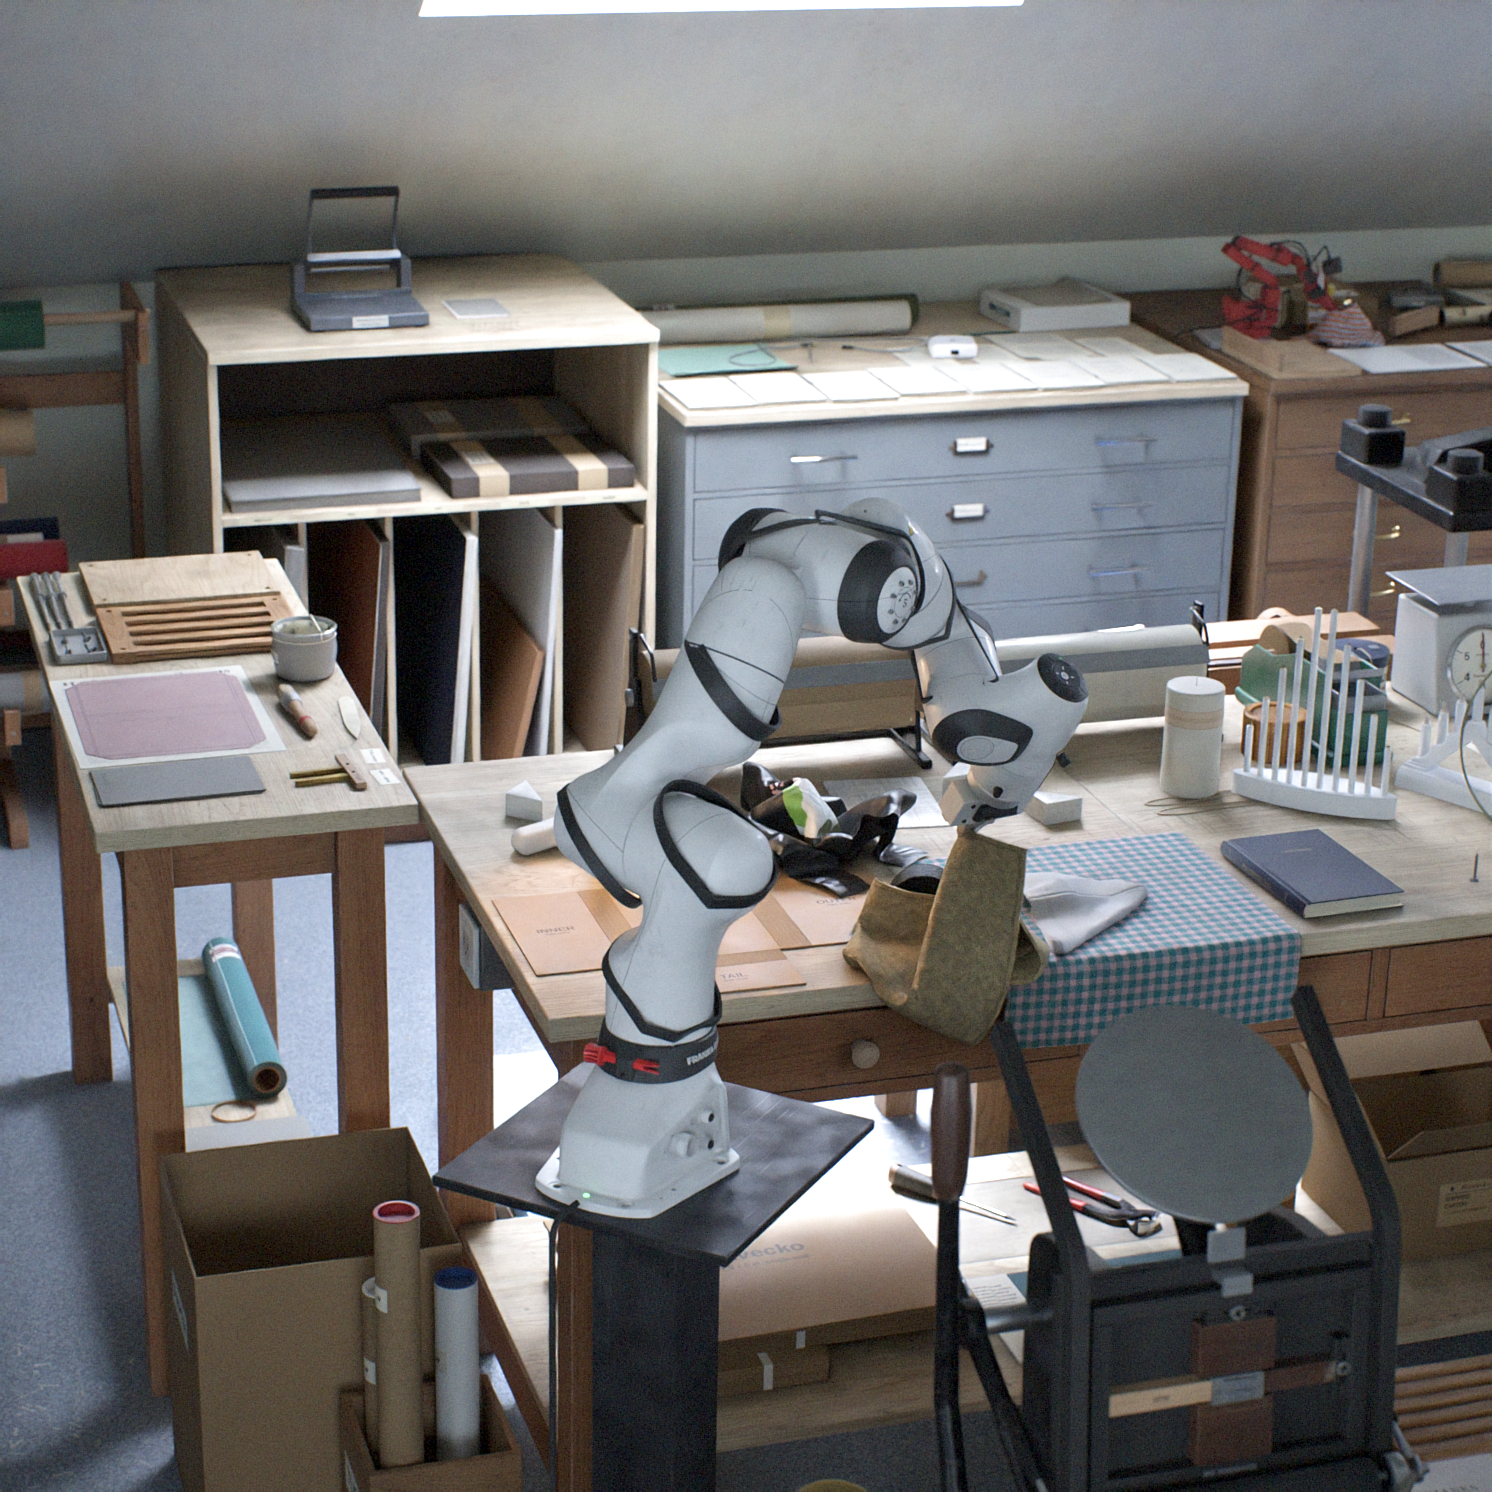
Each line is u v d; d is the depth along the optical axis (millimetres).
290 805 4210
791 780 4068
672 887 3045
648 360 6242
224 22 5670
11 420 6254
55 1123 5242
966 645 3533
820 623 3170
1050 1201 2341
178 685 4657
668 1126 3122
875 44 6184
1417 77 6754
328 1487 4011
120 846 4119
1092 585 6682
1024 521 6584
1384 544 6866
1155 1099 2405
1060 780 4356
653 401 6269
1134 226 7376
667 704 3099
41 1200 4990
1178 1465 2391
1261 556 6780
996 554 6590
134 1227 4914
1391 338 7063
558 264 6803
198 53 5774
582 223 6851
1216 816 4238
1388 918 3917
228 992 5127
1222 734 4511
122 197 6345
